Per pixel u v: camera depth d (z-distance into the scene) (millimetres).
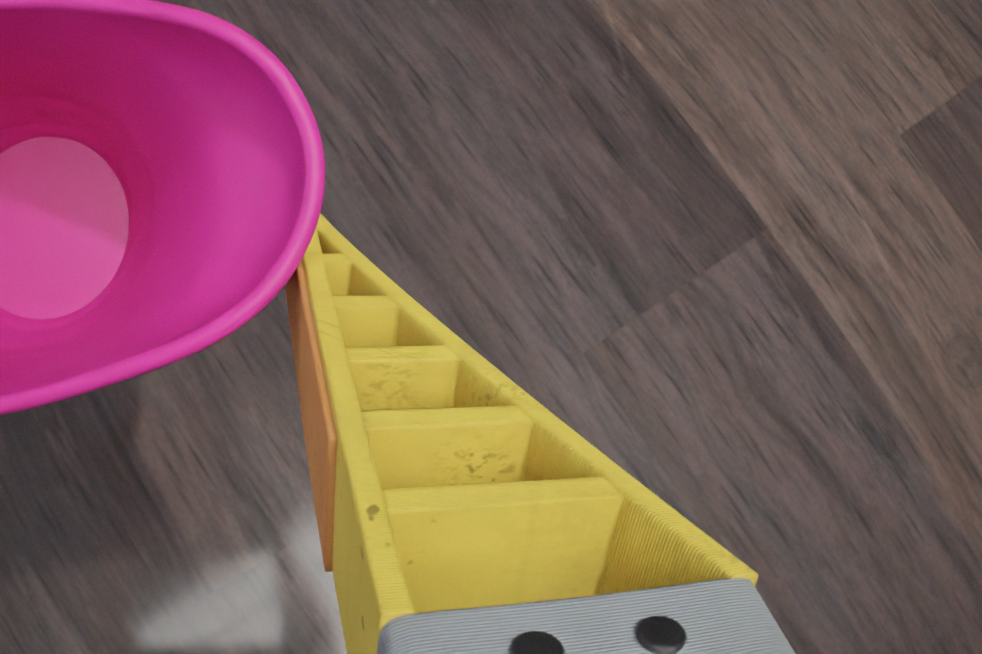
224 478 348
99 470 338
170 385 354
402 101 414
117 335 160
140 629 323
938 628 392
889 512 404
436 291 390
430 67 423
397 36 424
